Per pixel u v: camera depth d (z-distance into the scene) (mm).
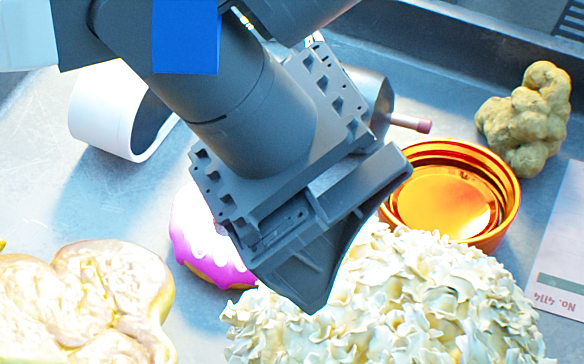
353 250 1010
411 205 1132
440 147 1149
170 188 1175
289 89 821
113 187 1177
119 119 1141
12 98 1246
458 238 1108
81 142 1211
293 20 769
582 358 1056
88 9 727
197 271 1098
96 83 1149
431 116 1220
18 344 1005
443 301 963
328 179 1177
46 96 1247
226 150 824
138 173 1187
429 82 1246
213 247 1086
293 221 835
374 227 1014
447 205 1132
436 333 949
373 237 1014
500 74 1229
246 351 979
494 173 1138
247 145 818
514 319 972
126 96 1139
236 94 793
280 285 867
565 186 1163
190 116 804
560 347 1063
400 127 1212
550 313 1084
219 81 785
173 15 726
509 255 1121
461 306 963
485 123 1189
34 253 1135
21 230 1150
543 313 1084
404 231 1024
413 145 1147
